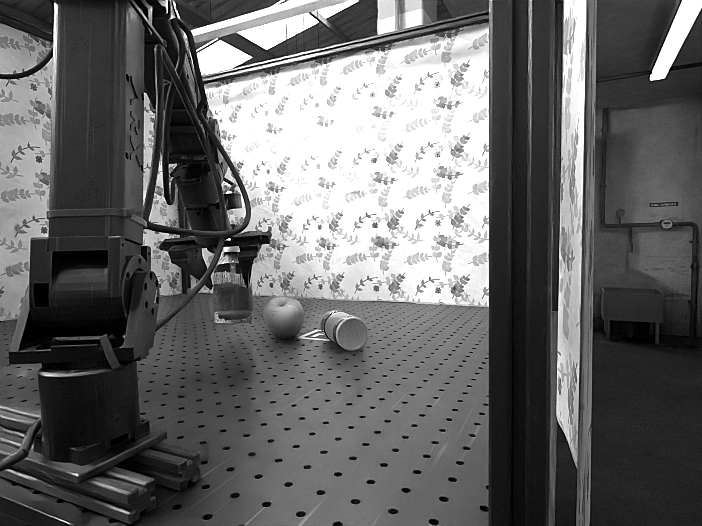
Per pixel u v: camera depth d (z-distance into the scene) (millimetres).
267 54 5356
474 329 815
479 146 1060
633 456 1765
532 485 155
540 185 147
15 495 302
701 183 3683
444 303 1124
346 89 1199
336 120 1218
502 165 152
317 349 689
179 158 609
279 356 652
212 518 273
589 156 162
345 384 520
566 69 364
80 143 320
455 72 1079
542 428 152
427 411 434
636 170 3885
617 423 2076
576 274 318
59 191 316
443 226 1115
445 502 285
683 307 3795
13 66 1021
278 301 772
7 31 1010
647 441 1890
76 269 313
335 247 1240
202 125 563
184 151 592
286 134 1294
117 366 298
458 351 660
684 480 1587
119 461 302
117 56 329
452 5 2174
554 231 985
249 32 9038
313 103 1255
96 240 311
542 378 151
